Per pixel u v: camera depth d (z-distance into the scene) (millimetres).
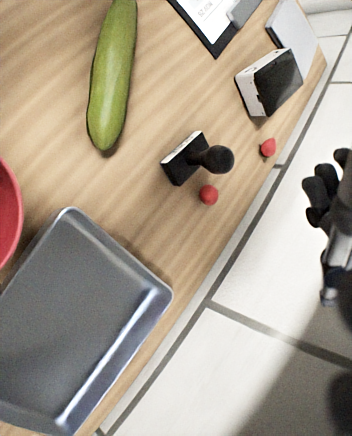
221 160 303
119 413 344
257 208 443
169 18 316
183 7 321
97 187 301
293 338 298
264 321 330
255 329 330
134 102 310
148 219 344
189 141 343
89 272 305
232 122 403
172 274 378
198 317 383
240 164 424
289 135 493
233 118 403
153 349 378
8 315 255
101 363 326
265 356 302
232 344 334
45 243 272
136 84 308
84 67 270
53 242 277
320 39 651
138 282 344
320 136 456
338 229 131
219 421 278
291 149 477
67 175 279
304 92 511
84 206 295
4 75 225
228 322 355
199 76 357
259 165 451
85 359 314
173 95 338
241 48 395
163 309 340
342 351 257
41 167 263
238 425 264
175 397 324
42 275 274
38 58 240
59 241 281
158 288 352
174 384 337
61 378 297
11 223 180
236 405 281
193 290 405
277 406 258
